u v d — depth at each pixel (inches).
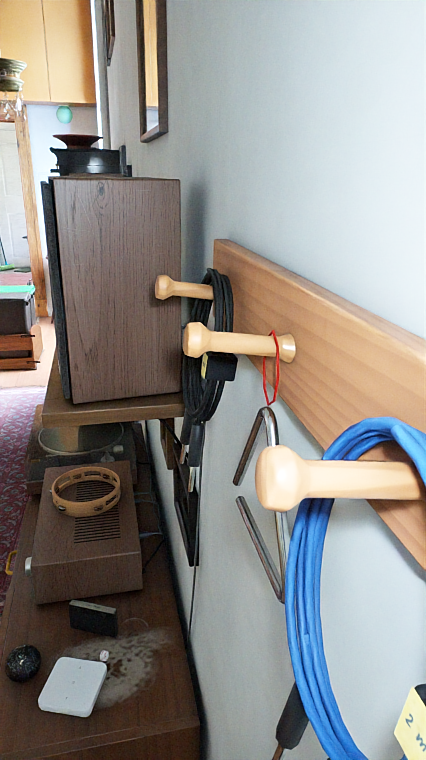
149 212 26.46
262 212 18.33
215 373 18.78
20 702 39.68
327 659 15.11
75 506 52.55
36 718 38.55
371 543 12.05
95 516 53.16
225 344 13.72
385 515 9.95
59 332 27.40
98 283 26.91
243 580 24.65
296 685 10.57
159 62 37.19
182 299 37.44
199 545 37.01
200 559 36.97
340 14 11.89
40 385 160.74
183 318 37.55
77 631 45.87
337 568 14.01
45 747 36.63
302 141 14.48
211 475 30.86
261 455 7.63
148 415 29.24
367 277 11.45
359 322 10.53
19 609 48.06
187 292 19.99
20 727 37.91
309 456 15.47
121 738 37.29
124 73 79.00
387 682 11.74
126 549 48.62
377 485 7.69
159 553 55.40
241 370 22.53
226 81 21.91
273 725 21.16
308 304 12.98
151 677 41.82
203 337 13.39
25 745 36.73
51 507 54.47
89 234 25.92
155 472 70.09
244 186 20.30
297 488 7.18
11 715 38.73
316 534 10.94
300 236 15.06
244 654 25.43
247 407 21.96
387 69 10.18
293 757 18.84
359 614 12.89
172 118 36.63
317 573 11.32
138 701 39.91
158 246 27.21
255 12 17.69
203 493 33.99
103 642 44.85
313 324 12.75
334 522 14.01
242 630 25.52
